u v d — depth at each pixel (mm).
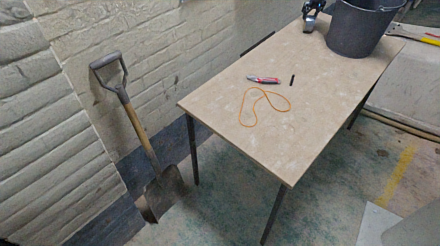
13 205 821
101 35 930
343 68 1327
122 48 1022
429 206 1182
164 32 1139
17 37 602
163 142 1559
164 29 1130
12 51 609
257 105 1157
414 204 1638
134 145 1373
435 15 3156
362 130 2026
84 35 884
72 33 851
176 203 1645
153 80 1235
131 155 1397
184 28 1216
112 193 1162
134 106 1229
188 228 1544
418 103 1923
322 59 1377
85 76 965
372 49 1362
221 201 1651
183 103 1168
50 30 798
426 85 1839
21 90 664
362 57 1377
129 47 1044
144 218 1584
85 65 943
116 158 1321
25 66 642
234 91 1219
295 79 1272
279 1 1739
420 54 1793
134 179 1530
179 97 1451
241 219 1577
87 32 887
